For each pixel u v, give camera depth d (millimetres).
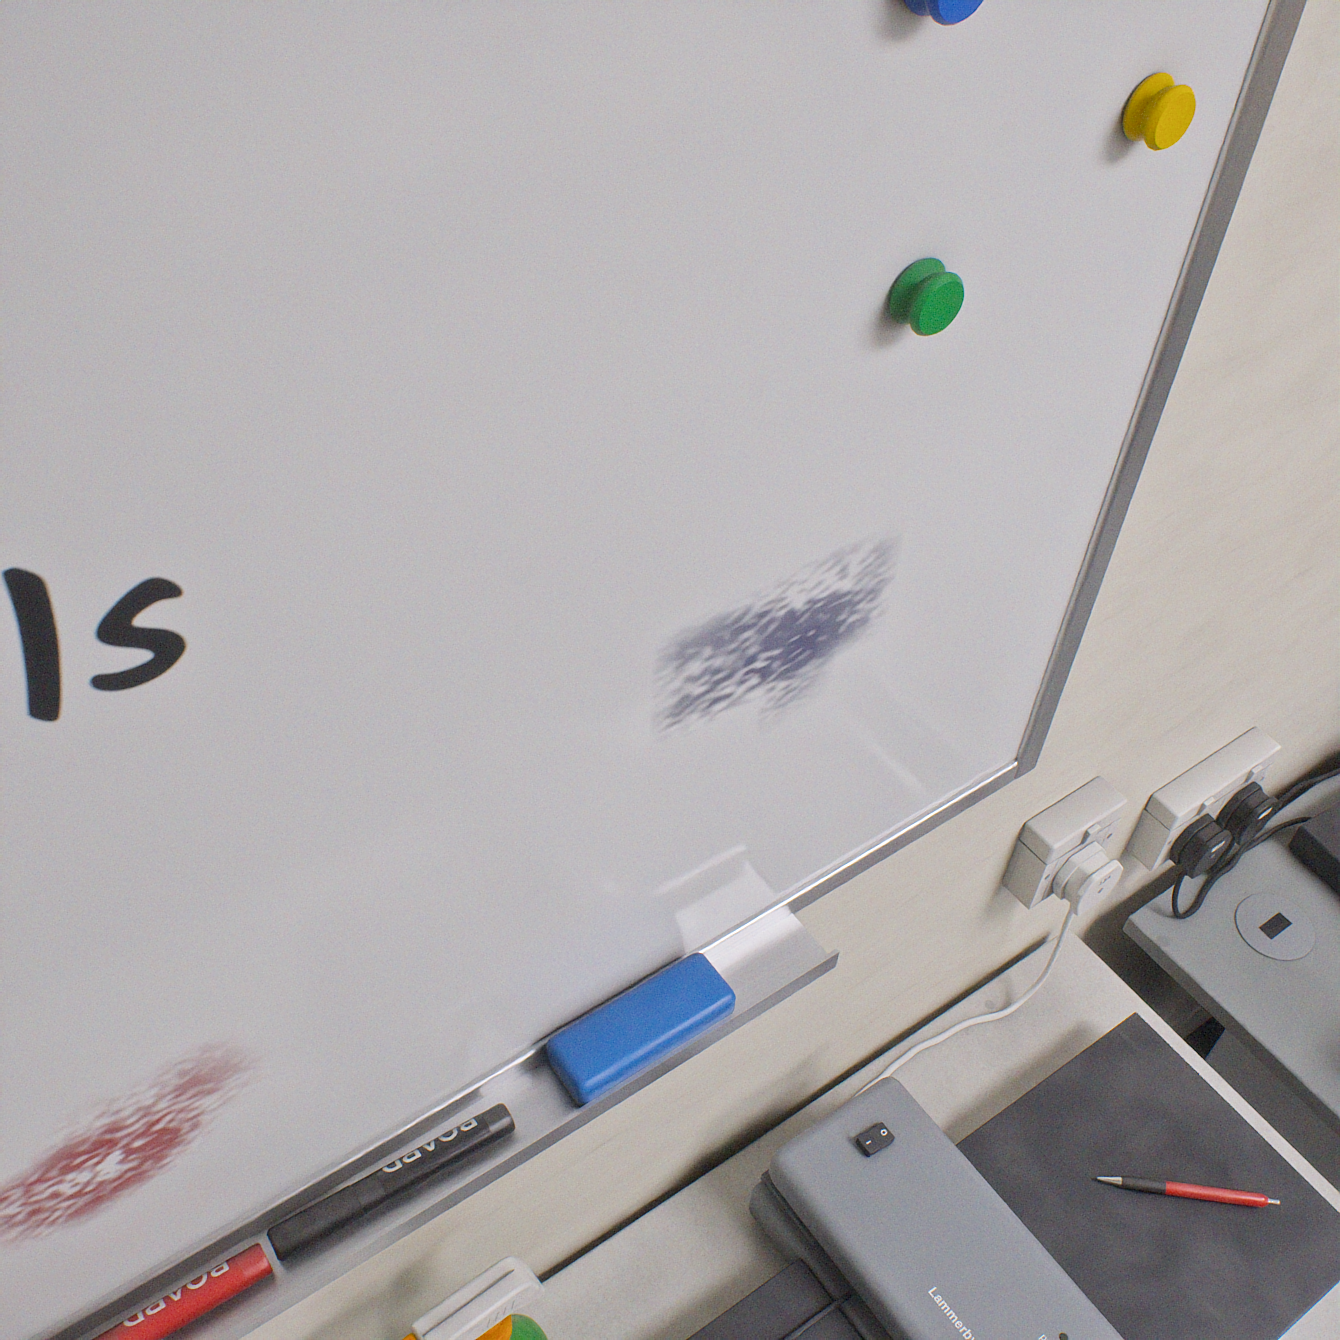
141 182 355
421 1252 924
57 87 328
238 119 360
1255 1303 1027
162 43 336
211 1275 704
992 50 508
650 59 423
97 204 352
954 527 711
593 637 590
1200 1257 1049
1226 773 1254
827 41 460
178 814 509
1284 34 601
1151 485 842
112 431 395
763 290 517
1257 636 1139
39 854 481
